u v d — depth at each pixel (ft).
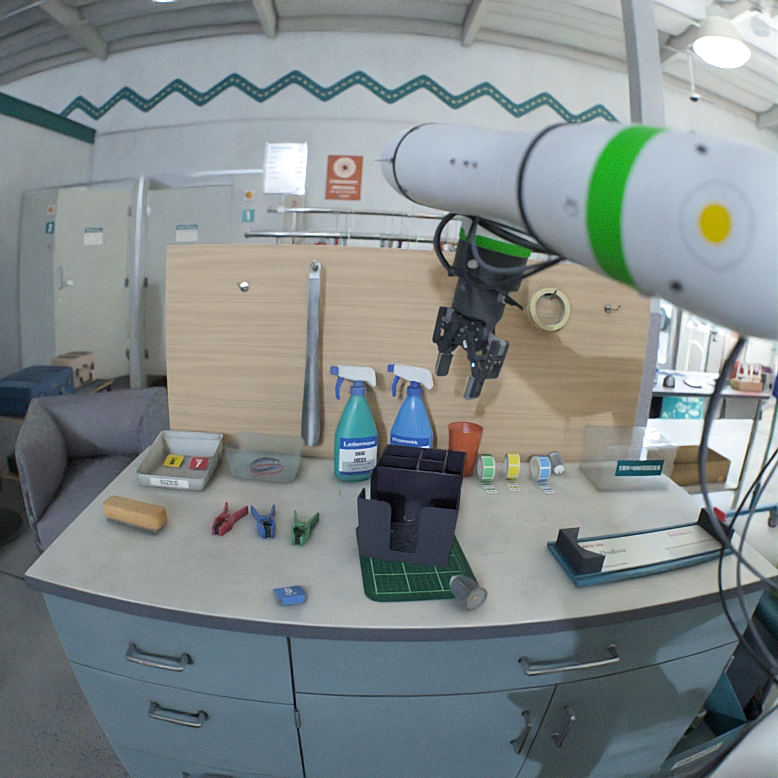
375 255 3.742
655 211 0.840
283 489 3.441
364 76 17.856
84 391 9.390
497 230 1.871
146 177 13.737
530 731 2.327
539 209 1.172
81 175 17.319
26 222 13.648
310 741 2.410
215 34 16.708
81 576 2.115
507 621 2.158
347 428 3.539
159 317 14.772
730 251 0.706
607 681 2.423
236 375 3.889
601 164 0.956
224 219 14.235
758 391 8.327
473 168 1.450
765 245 0.647
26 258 13.941
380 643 2.230
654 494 3.526
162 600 2.087
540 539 2.923
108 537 2.528
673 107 18.479
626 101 18.412
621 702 2.495
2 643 4.112
